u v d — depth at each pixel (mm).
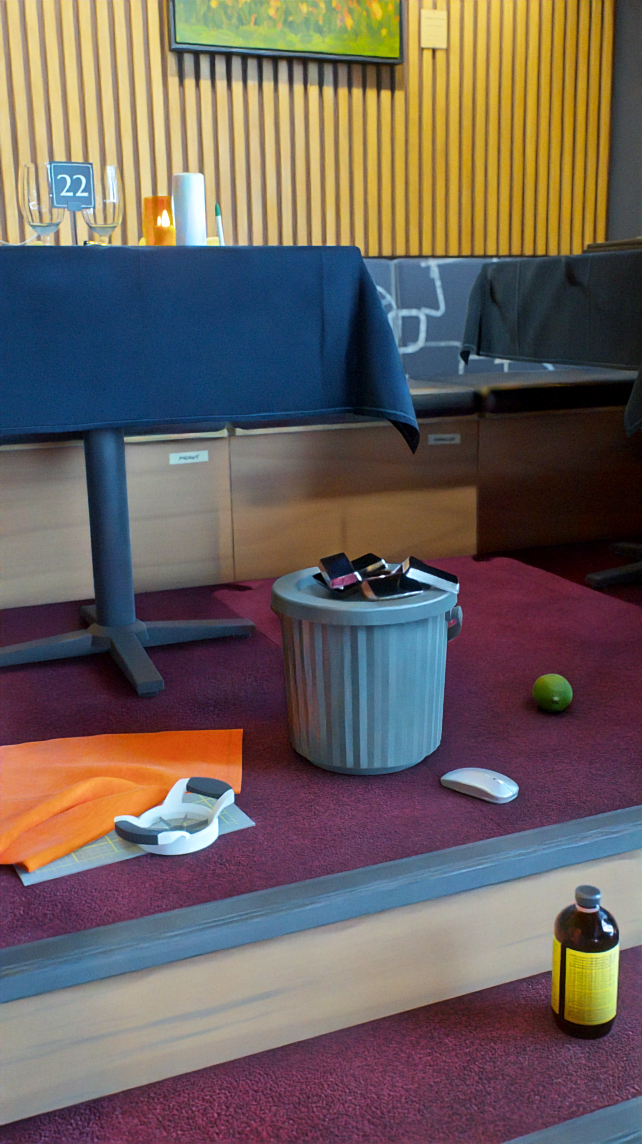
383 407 1794
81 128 2863
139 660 1988
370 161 3162
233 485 2646
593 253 2281
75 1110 1178
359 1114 1164
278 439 2665
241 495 2659
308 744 1589
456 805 1480
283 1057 1254
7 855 1351
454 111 3227
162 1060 1217
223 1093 1199
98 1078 1192
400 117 3169
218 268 1700
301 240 3135
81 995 1163
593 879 1402
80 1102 1190
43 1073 1165
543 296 2450
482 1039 1278
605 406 2978
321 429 2681
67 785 1555
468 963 1353
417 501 2845
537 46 3284
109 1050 1189
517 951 1379
